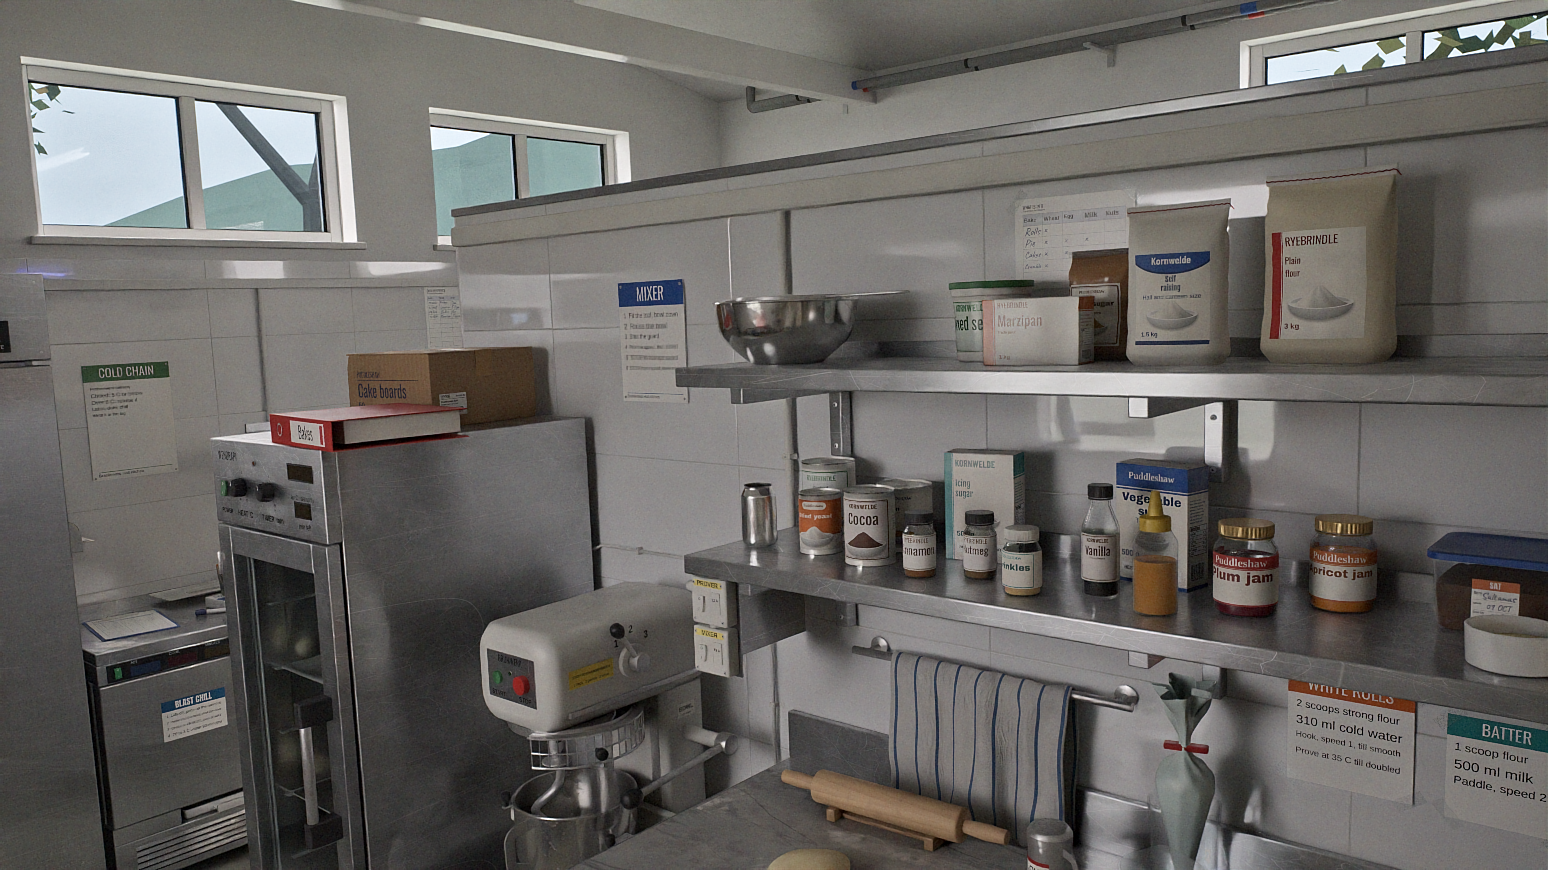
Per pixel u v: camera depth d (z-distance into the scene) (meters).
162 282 4.198
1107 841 1.904
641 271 2.530
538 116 5.493
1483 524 1.509
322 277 4.694
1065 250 1.854
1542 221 1.429
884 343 2.099
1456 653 1.333
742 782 2.194
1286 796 1.719
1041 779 1.918
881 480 2.156
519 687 2.134
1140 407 1.481
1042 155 1.817
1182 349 1.519
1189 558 1.646
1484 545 1.438
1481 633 1.265
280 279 4.536
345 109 4.754
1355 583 1.498
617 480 2.662
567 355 2.733
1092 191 1.818
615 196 2.559
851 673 2.257
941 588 1.731
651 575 2.620
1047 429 1.916
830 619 2.278
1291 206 1.481
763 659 2.413
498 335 2.908
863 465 2.181
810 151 6.043
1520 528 1.481
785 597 2.265
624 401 2.615
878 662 2.209
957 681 2.015
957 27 5.097
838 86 5.485
